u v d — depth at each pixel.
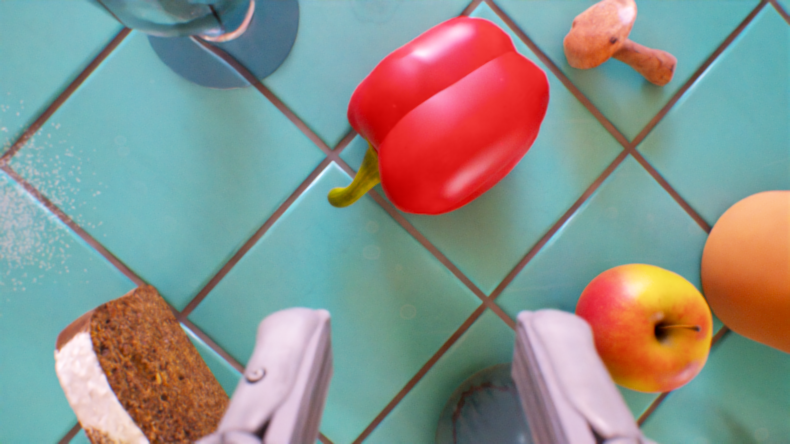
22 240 0.267
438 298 0.291
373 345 0.289
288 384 0.090
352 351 0.288
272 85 0.274
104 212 0.270
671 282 0.254
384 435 0.293
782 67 0.302
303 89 0.276
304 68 0.275
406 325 0.290
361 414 0.291
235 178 0.276
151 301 0.262
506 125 0.217
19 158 0.264
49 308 0.271
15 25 0.260
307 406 0.089
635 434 0.081
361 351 0.289
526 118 0.222
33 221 0.267
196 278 0.277
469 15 0.283
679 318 0.249
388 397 0.292
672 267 0.304
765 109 0.302
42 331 0.271
